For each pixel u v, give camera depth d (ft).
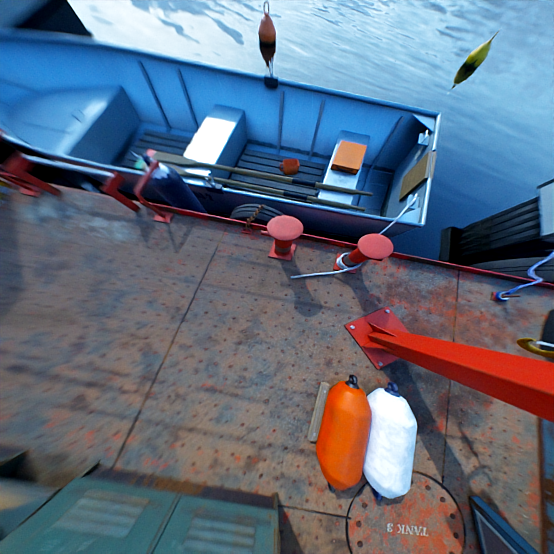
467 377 1.195
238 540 1.477
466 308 2.625
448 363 1.279
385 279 2.651
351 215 3.215
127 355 2.183
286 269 2.586
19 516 1.491
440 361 1.346
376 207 5.298
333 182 4.129
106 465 1.914
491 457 2.175
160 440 1.999
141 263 2.468
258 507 1.744
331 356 2.337
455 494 2.060
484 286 2.732
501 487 2.106
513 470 2.157
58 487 1.846
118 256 2.471
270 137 5.068
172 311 2.342
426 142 3.897
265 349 2.304
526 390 0.884
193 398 2.118
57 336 2.184
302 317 2.435
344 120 4.362
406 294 2.615
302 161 5.137
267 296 2.472
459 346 1.375
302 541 1.871
